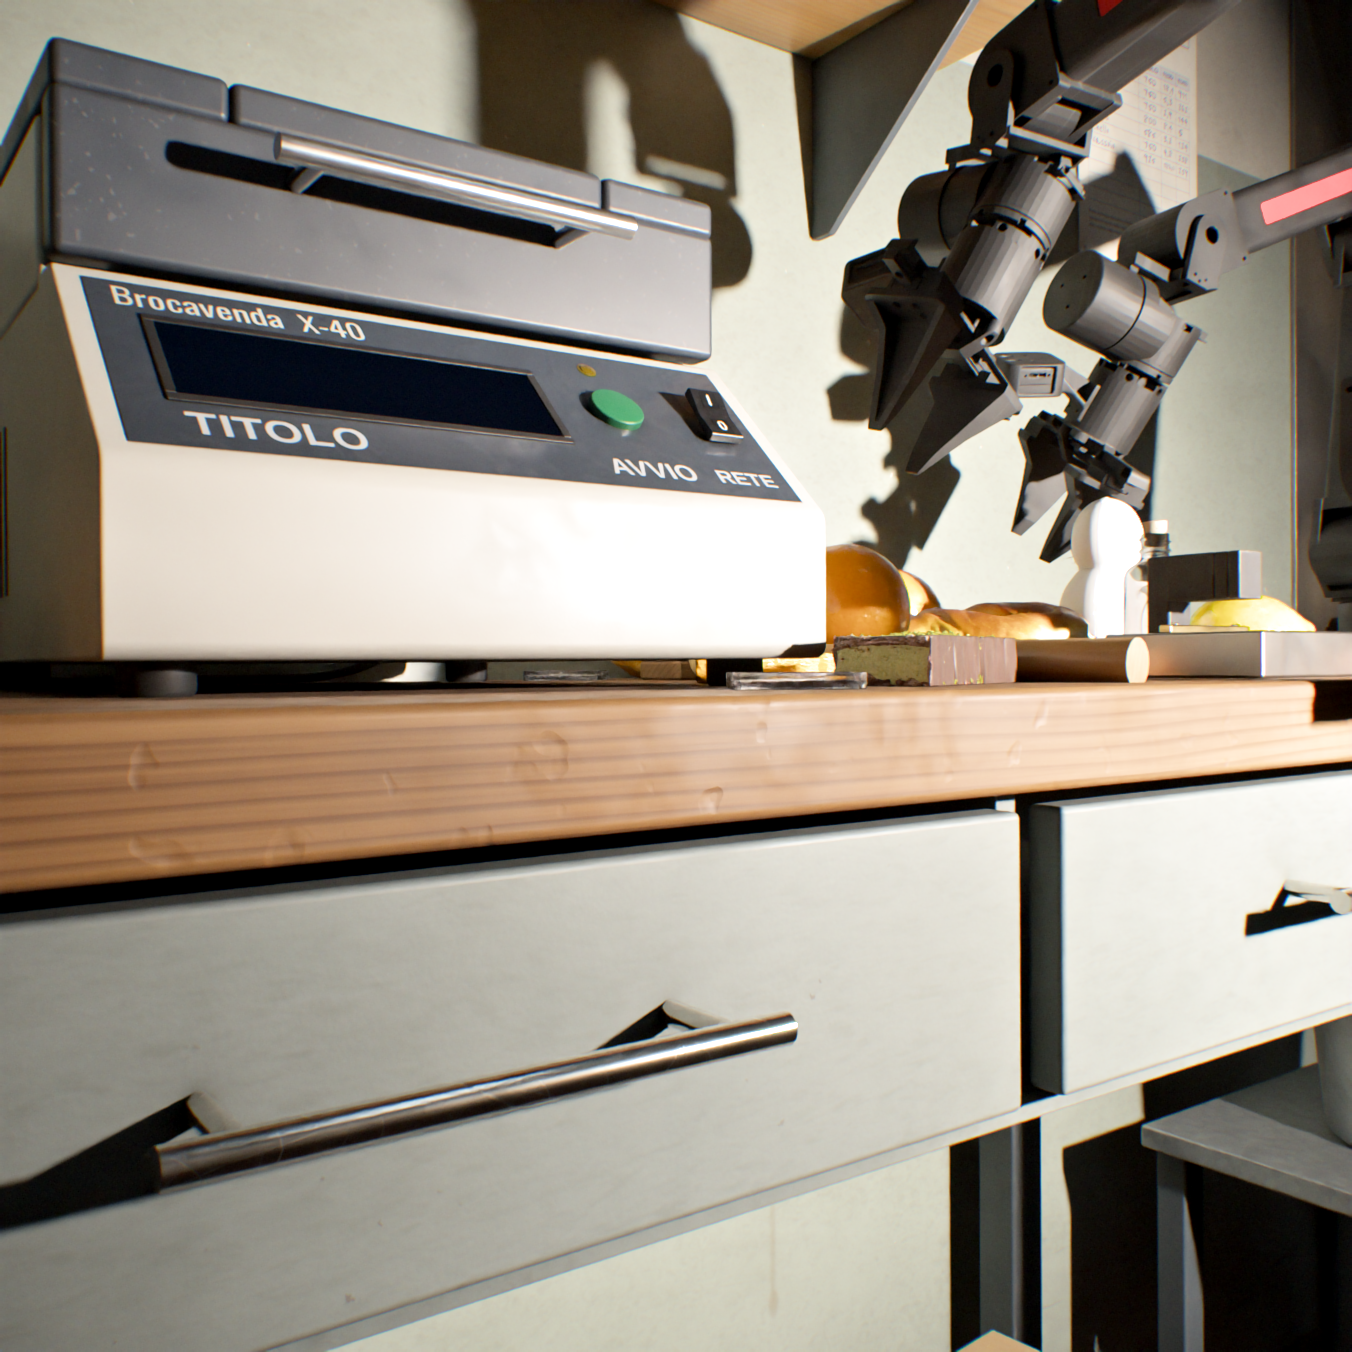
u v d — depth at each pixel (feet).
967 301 2.600
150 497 1.307
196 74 1.587
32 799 0.932
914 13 3.237
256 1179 1.040
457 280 1.792
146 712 0.984
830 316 3.604
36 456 1.557
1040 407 4.141
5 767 0.921
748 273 3.430
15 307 1.676
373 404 1.554
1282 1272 5.002
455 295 1.791
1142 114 4.444
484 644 1.529
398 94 2.845
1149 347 3.121
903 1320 3.776
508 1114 1.175
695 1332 3.328
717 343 3.369
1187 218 3.132
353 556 1.433
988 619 2.740
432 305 1.771
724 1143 1.322
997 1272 3.740
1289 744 1.941
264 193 1.634
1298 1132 3.835
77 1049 0.962
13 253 1.683
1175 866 1.790
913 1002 1.485
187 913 1.009
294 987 1.058
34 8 2.416
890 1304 3.744
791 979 1.376
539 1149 1.194
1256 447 4.891
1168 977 1.781
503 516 1.544
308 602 1.403
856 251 3.662
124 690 1.383
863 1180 3.680
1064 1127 4.214
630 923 1.254
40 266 1.548
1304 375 5.058
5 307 1.740
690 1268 3.318
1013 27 2.596
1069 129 2.666
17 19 2.399
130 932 0.984
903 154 3.774
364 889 1.096
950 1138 1.608
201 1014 1.015
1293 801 1.973
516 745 1.165
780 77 3.496
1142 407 3.200
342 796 1.069
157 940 0.995
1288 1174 3.533
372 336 1.675
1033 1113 1.702
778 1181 1.365
